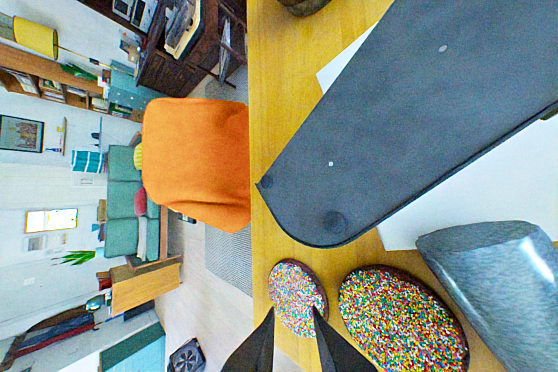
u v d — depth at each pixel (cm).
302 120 20.7
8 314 276.1
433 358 11.3
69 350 248.7
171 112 59.9
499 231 8.9
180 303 238.8
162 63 188.4
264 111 25.4
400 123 7.2
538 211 9.5
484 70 5.6
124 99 271.1
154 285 208.0
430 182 6.4
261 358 9.9
